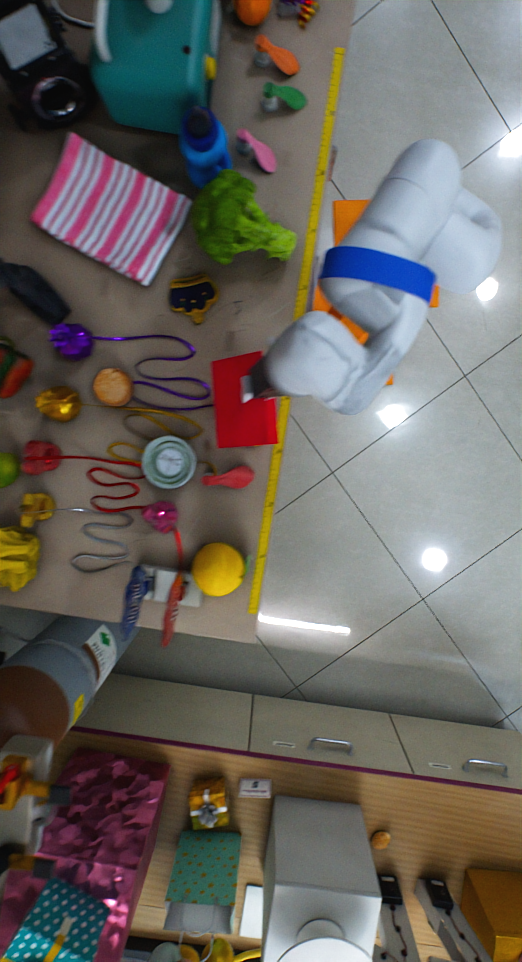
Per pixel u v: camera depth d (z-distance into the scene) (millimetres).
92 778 1330
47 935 980
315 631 1886
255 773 1452
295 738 1593
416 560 1860
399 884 1494
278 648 1893
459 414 1803
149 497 924
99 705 1603
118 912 1100
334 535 1848
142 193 853
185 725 1570
